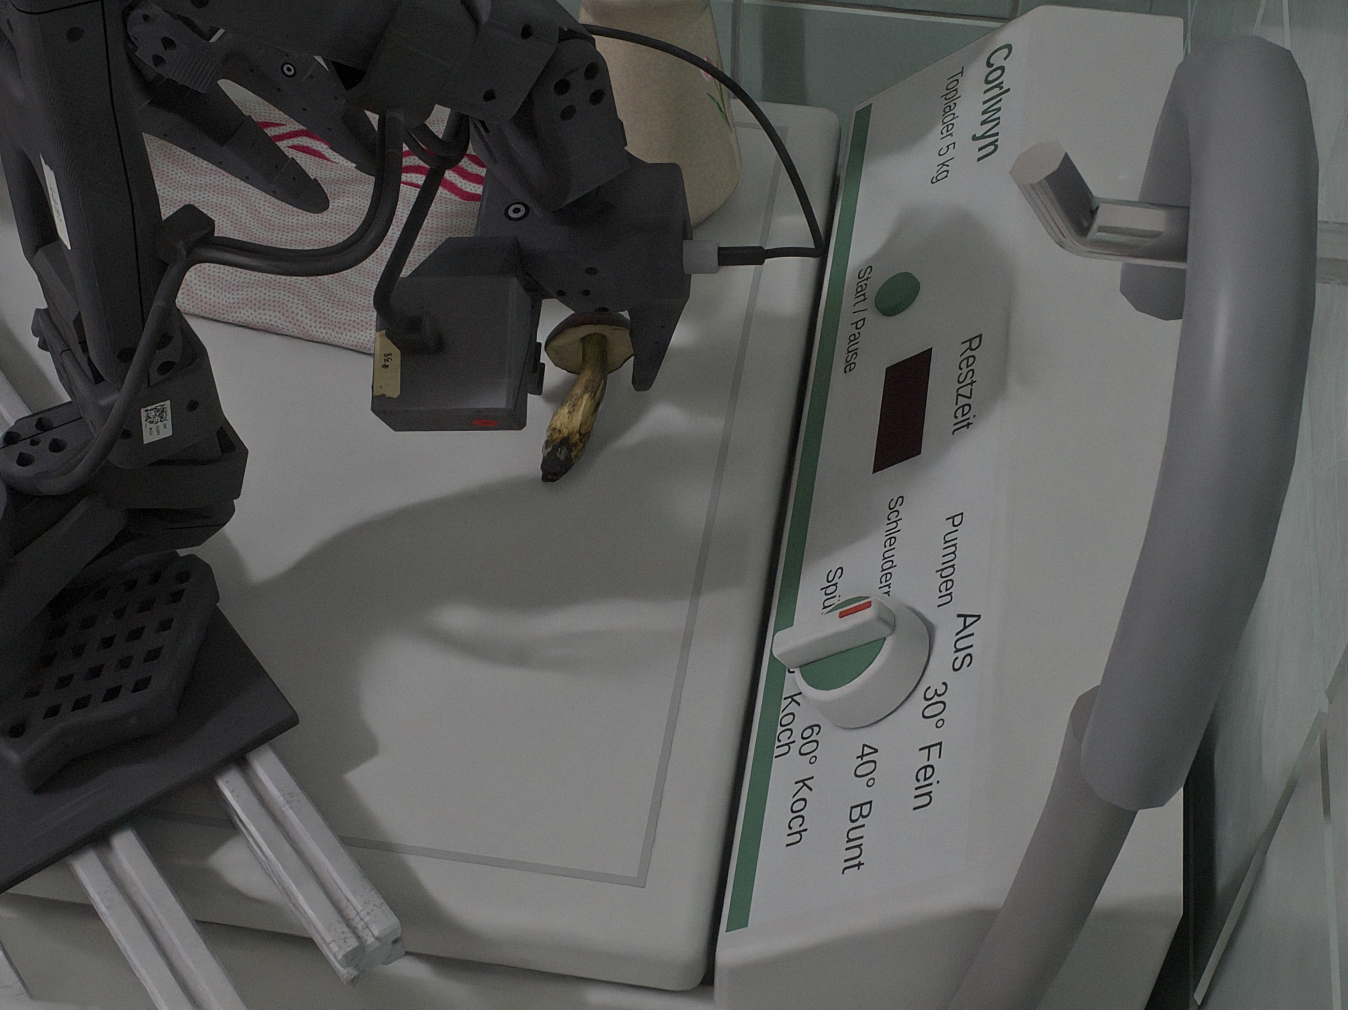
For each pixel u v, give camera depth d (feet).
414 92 1.775
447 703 2.156
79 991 2.250
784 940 1.923
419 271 2.001
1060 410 2.160
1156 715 1.329
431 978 2.085
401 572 2.268
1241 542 1.204
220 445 2.082
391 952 1.944
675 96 2.448
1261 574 1.233
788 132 2.745
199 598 2.071
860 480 2.262
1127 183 2.389
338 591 2.251
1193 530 1.206
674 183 2.138
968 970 1.888
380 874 2.026
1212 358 1.182
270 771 2.023
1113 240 1.292
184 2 1.594
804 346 2.519
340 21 1.703
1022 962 1.718
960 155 2.519
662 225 2.104
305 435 2.398
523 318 1.982
